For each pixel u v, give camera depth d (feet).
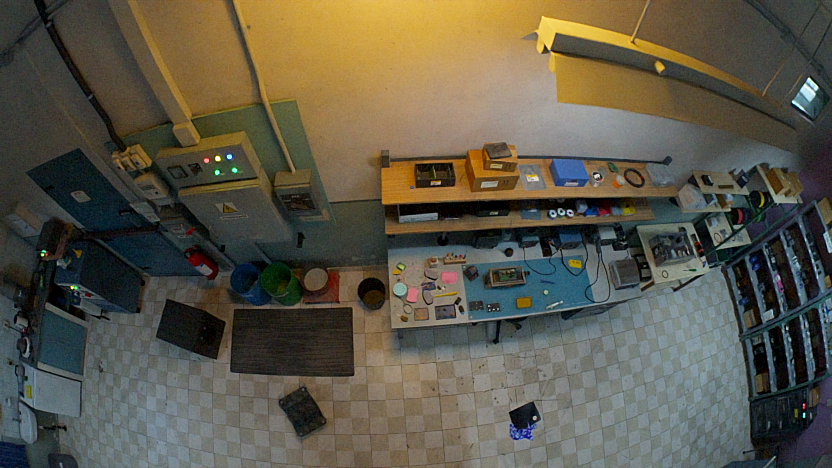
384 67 4.159
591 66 1.736
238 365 8.794
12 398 4.018
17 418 3.881
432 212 6.547
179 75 3.612
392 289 7.404
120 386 7.905
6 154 3.195
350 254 9.327
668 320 9.535
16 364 4.844
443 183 5.565
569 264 7.721
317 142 5.346
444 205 6.651
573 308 7.205
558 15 3.399
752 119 1.860
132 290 8.974
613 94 1.787
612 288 7.428
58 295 7.449
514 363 9.088
